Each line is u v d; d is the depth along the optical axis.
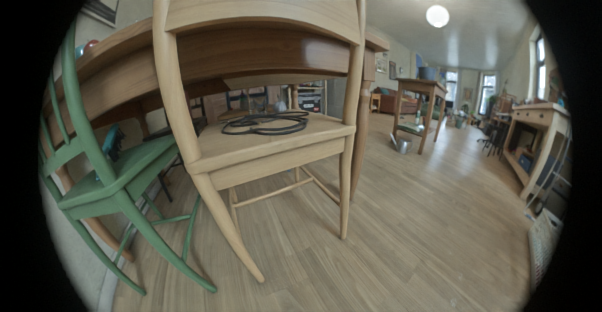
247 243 0.460
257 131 0.257
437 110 3.392
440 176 0.752
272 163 0.243
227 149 0.194
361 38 0.198
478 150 1.105
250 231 0.518
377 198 0.670
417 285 0.235
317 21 0.137
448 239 0.336
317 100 2.509
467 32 1.138
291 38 0.272
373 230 0.493
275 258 0.410
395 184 0.757
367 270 0.340
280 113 0.476
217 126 0.382
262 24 0.215
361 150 0.536
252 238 0.485
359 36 0.195
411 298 0.204
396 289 0.250
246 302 0.247
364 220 0.551
